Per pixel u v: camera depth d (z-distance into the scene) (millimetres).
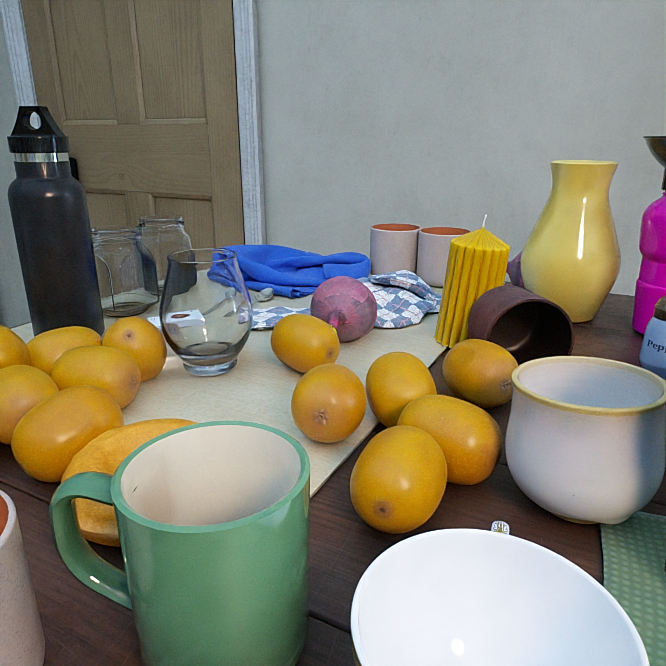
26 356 463
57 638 261
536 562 234
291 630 233
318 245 1519
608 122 1125
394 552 232
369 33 1290
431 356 583
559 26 1115
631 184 1138
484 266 568
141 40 1601
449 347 607
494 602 244
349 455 408
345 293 589
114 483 218
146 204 1765
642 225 627
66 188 564
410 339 631
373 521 313
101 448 347
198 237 1719
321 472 383
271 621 220
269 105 1463
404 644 234
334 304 586
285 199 1524
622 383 350
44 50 1770
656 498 361
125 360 452
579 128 1151
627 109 1103
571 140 1164
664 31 1041
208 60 1507
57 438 355
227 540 197
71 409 366
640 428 293
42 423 357
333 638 261
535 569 235
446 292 601
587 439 296
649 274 627
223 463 271
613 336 652
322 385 391
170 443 256
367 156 1380
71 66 1752
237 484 275
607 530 327
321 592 287
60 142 558
